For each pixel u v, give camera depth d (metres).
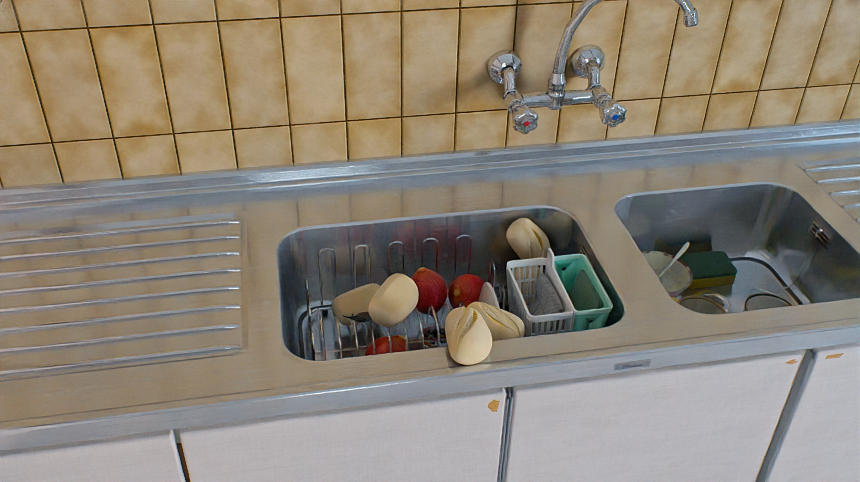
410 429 1.193
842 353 1.271
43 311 1.250
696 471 1.383
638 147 1.623
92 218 1.438
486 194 1.517
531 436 1.252
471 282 1.426
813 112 1.673
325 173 1.529
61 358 1.171
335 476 1.223
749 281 1.586
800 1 1.521
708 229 1.602
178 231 1.420
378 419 1.169
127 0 1.303
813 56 1.595
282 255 1.408
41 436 1.065
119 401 1.100
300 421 1.143
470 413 1.197
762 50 1.567
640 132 1.625
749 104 1.633
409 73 1.463
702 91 1.596
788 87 1.627
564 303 1.317
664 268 1.566
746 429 1.340
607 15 1.467
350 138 1.516
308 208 1.472
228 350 1.189
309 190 1.519
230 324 1.226
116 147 1.445
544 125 1.576
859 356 1.283
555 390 1.201
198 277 1.321
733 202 1.577
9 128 1.389
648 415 1.273
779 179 1.573
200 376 1.139
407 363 1.165
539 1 1.429
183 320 1.239
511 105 1.425
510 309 1.427
